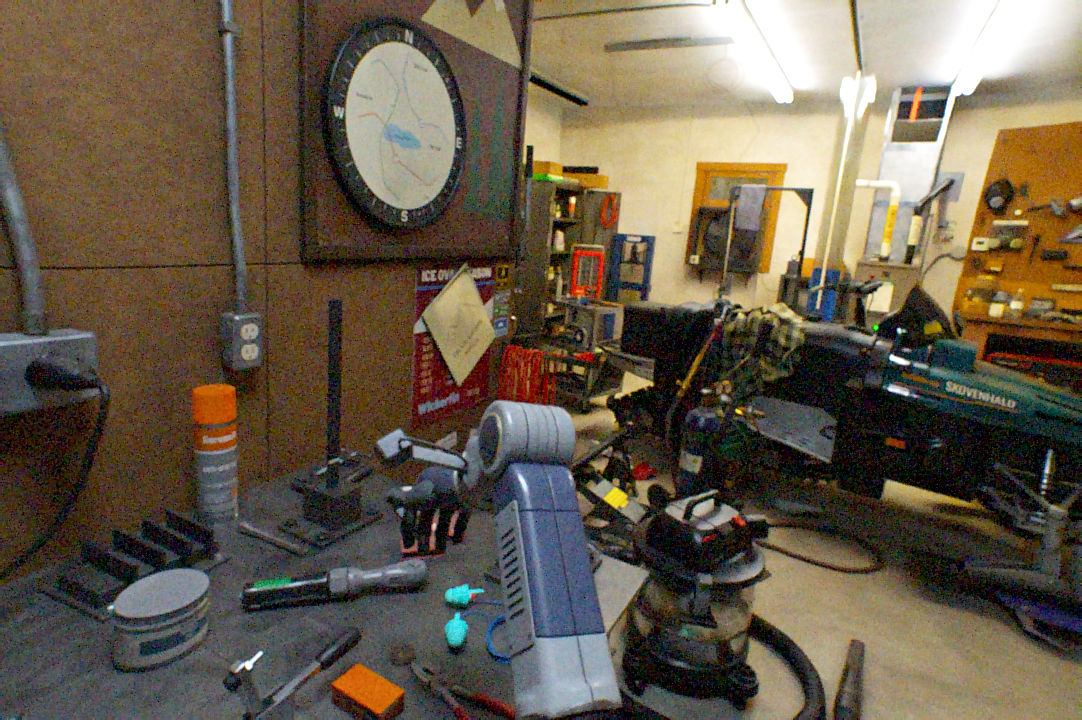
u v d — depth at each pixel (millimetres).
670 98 6015
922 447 2709
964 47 4008
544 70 5295
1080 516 2624
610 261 6704
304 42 1160
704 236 6137
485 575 952
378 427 1541
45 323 864
